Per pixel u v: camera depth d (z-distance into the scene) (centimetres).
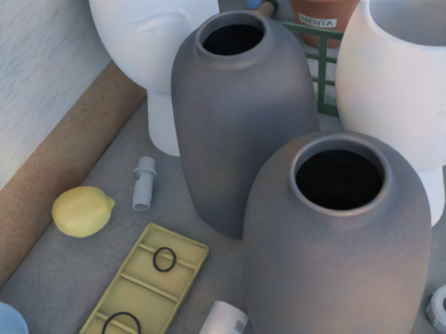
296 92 38.2
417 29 43.6
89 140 62.8
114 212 59.7
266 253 30.0
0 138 49.6
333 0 60.3
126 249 56.3
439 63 32.0
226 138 38.8
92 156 64.3
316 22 66.6
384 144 31.1
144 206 59.2
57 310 53.0
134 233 57.4
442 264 49.3
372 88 35.6
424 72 32.6
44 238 59.0
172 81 40.4
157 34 46.1
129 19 45.3
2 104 48.6
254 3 80.1
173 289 52.0
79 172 62.8
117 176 63.1
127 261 54.2
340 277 27.6
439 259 49.7
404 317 33.3
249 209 31.8
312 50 71.8
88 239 57.9
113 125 66.6
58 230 59.4
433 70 32.4
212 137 39.3
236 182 42.6
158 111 59.6
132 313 51.1
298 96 38.6
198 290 51.8
